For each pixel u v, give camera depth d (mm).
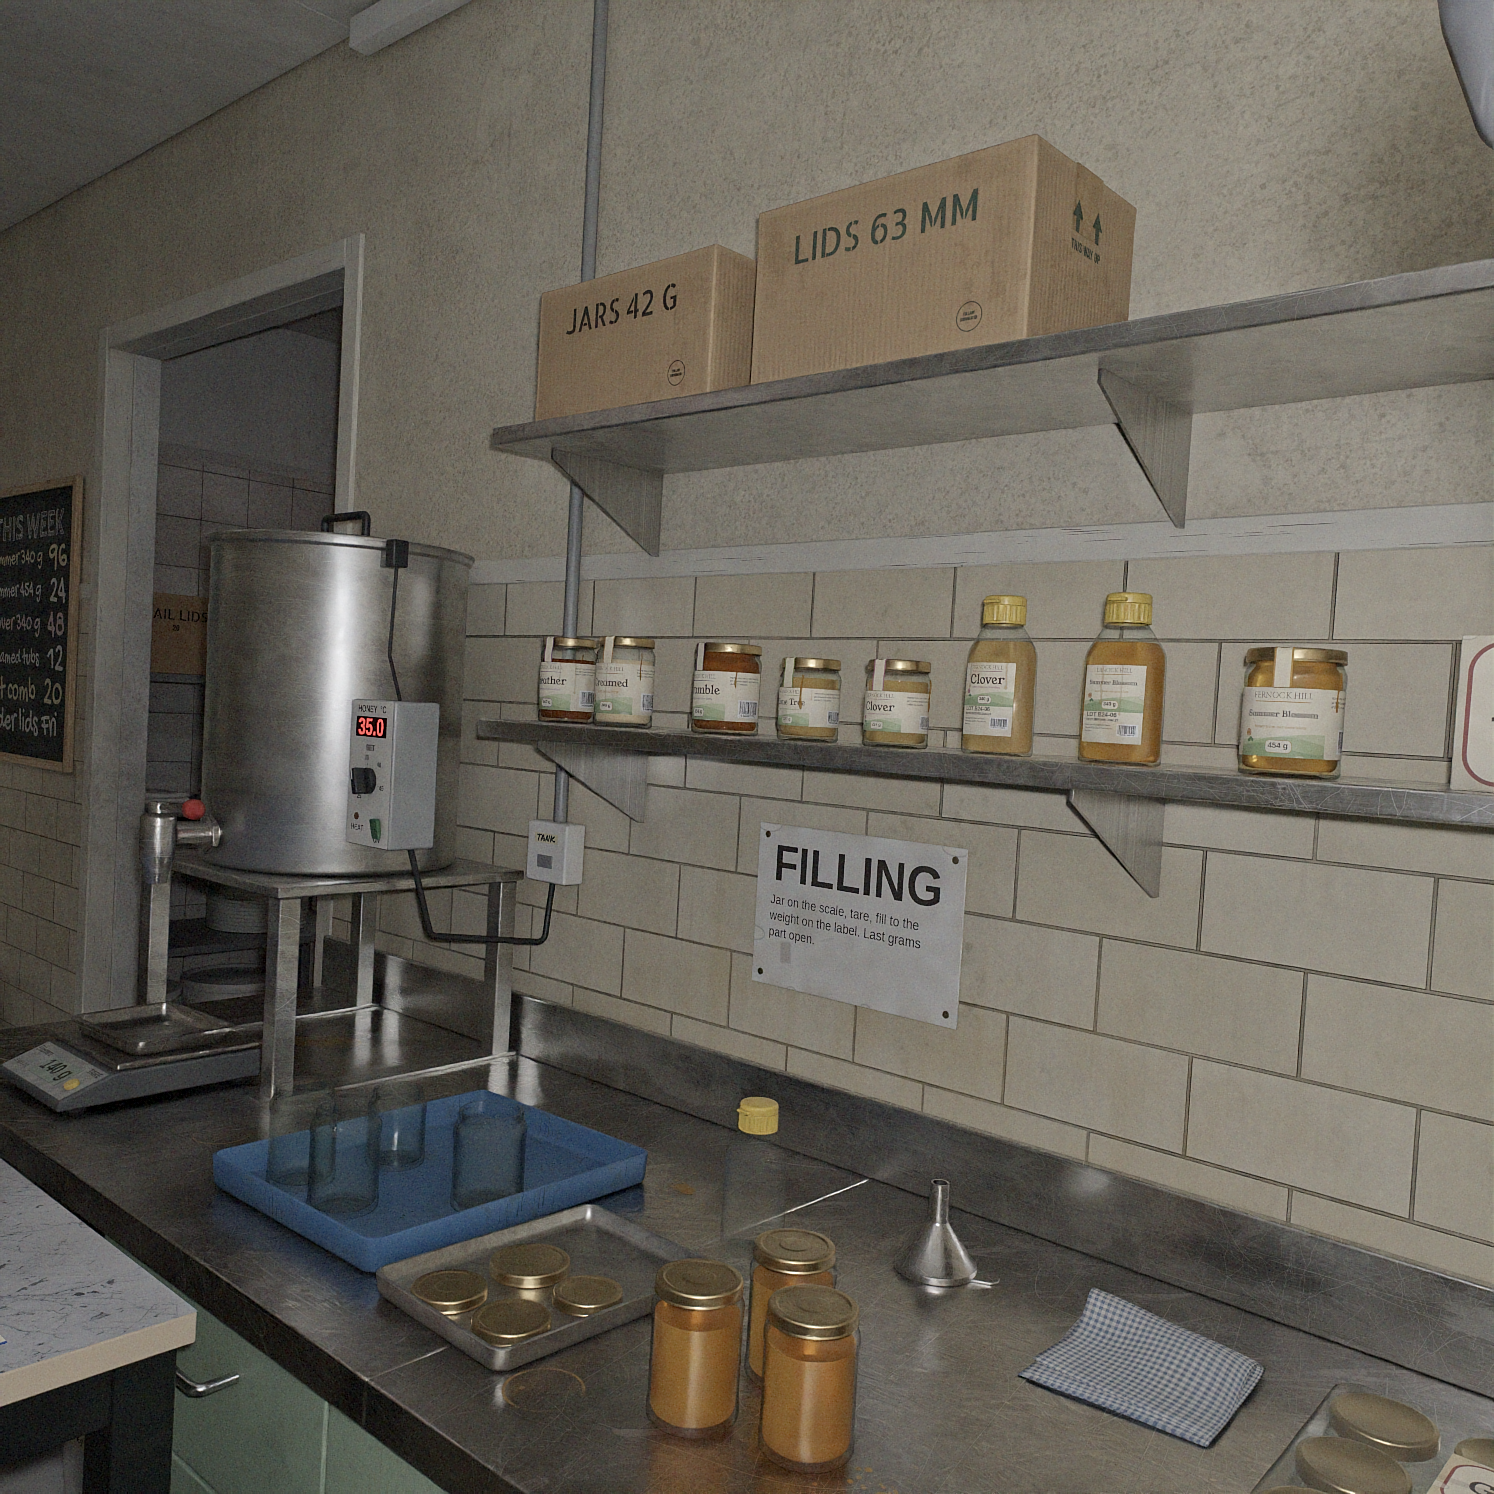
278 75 2430
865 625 1509
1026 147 1119
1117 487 1306
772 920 1595
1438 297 889
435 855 1820
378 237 2214
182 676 3537
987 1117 1394
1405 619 1122
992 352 1121
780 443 1486
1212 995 1232
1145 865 1237
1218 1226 1209
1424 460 1118
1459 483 1100
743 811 1635
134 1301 1019
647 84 1772
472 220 2036
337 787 1710
